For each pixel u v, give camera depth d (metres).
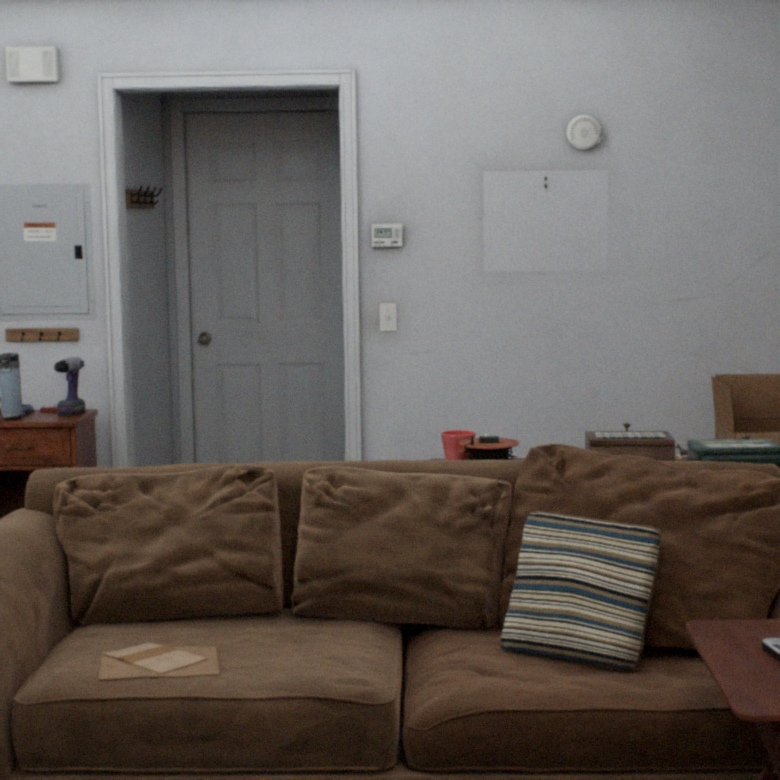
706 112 5.500
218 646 3.463
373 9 5.484
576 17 5.467
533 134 5.529
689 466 3.898
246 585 3.617
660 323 5.611
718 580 3.375
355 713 3.119
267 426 6.988
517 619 3.433
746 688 2.602
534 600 3.413
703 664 3.332
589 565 3.365
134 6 5.508
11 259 5.641
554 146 5.533
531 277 5.601
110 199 5.592
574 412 5.666
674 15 5.456
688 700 3.133
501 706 3.125
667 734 3.091
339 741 3.125
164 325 6.810
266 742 3.121
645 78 5.490
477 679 3.255
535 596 3.415
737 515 3.476
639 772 3.146
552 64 5.493
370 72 5.516
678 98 5.496
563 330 5.625
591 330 5.622
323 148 6.805
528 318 5.623
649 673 3.301
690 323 5.607
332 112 6.782
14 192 5.607
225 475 3.731
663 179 5.538
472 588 3.581
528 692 3.175
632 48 5.476
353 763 3.138
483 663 3.355
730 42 5.463
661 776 3.125
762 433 5.209
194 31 5.514
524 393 5.662
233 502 3.682
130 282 6.033
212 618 3.717
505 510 3.702
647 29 5.466
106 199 5.592
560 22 5.471
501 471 3.894
